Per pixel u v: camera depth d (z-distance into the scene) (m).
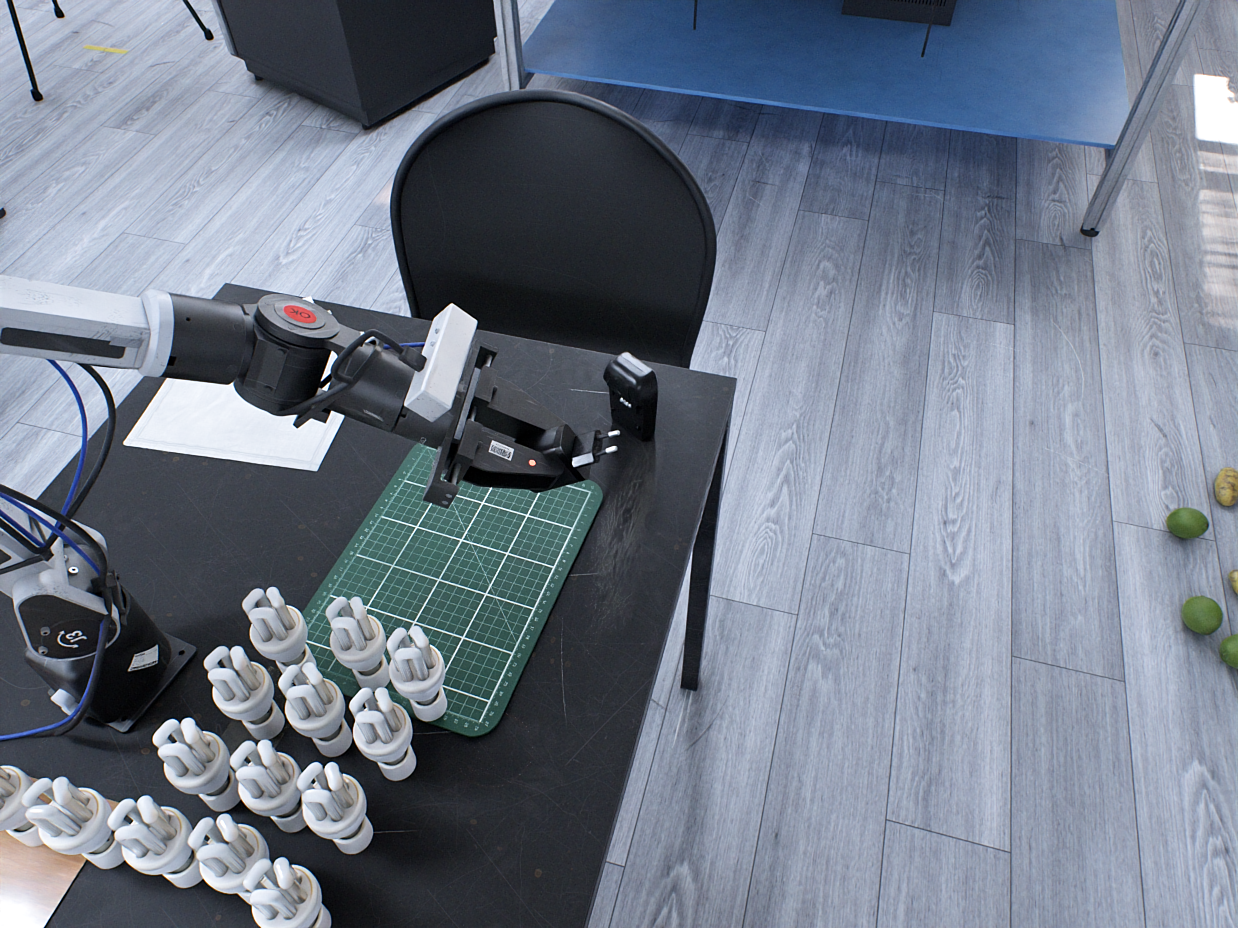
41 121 2.853
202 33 3.226
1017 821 1.489
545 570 0.907
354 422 1.039
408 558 0.916
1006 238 2.475
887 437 2.019
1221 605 1.746
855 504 1.900
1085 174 2.667
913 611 1.737
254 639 0.774
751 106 2.916
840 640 1.698
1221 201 2.579
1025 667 1.663
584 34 2.721
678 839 1.470
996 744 1.571
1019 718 1.601
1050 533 1.853
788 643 1.694
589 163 1.309
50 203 2.578
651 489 0.977
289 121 2.858
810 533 1.853
